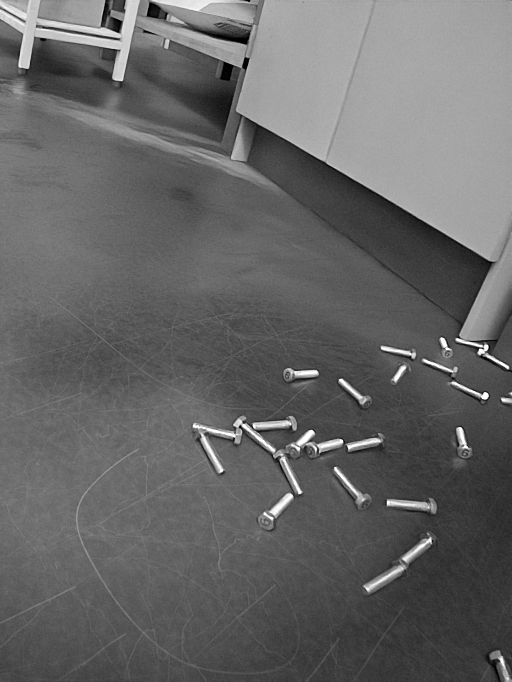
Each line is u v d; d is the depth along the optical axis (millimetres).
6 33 2424
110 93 1514
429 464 371
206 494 317
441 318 601
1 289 489
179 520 296
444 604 264
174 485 320
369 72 721
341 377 459
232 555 279
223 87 2122
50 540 269
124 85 1690
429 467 368
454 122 584
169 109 1464
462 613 259
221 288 574
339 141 766
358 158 726
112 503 299
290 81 896
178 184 876
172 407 387
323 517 313
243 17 1546
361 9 746
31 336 433
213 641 232
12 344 419
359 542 299
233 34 1656
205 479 328
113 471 321
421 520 320
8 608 230
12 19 1645
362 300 609
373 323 562
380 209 741
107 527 283
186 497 313
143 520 292
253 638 236
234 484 328
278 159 991
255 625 242
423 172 619
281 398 419
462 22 583
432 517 324
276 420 393
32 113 1126
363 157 717
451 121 588
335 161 770
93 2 1637
